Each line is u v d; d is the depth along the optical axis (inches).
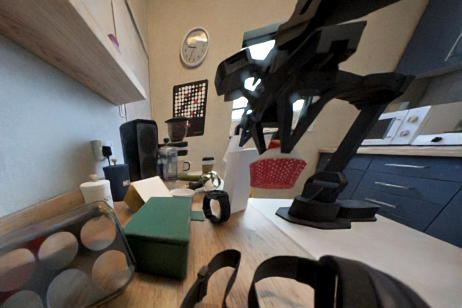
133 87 25.77
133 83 24.37
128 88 25.96
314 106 6.86
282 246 9.24
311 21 7.45
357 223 20.41
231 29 56.30
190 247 10.03
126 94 28.49
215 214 14.39
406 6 45.24
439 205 34.63
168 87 68.95
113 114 33.52
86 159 24.48
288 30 7.74
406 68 47.30
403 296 3.02
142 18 54.37
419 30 44.82
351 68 52.99
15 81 14.00
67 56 16.34
